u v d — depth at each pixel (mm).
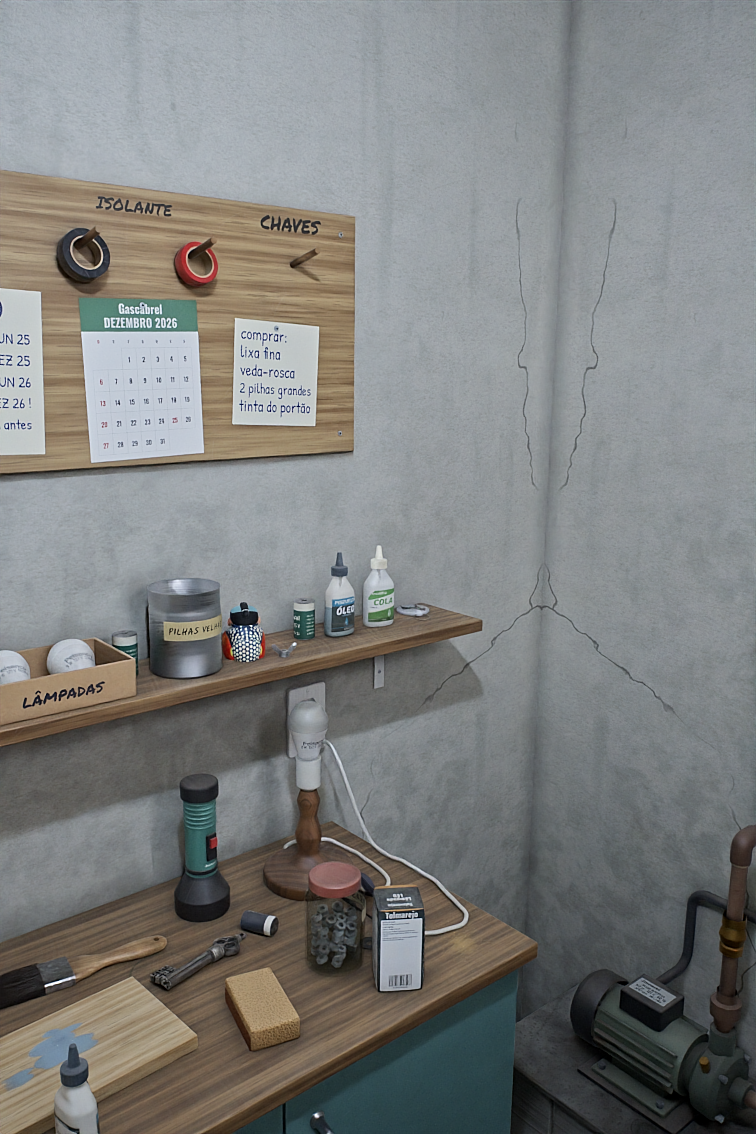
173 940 1345
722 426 1625
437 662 1811
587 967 2015
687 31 1581
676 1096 1672
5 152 1169
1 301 1179
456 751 1889
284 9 1375
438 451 1718
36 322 1211
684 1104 1668
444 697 1840
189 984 1251
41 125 1190
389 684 1740
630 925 1914
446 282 1662
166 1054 1105
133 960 1299
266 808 1606
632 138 1683
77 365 1255
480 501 1810
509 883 2073
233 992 1190
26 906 1357
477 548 1827
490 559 1856
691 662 1730
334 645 1483
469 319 1712
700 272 1619
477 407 1762
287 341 1455
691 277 1633
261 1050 1134
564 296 1837
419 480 1701
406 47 1523
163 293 1314
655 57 1630
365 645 1485
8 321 1189
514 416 1830
